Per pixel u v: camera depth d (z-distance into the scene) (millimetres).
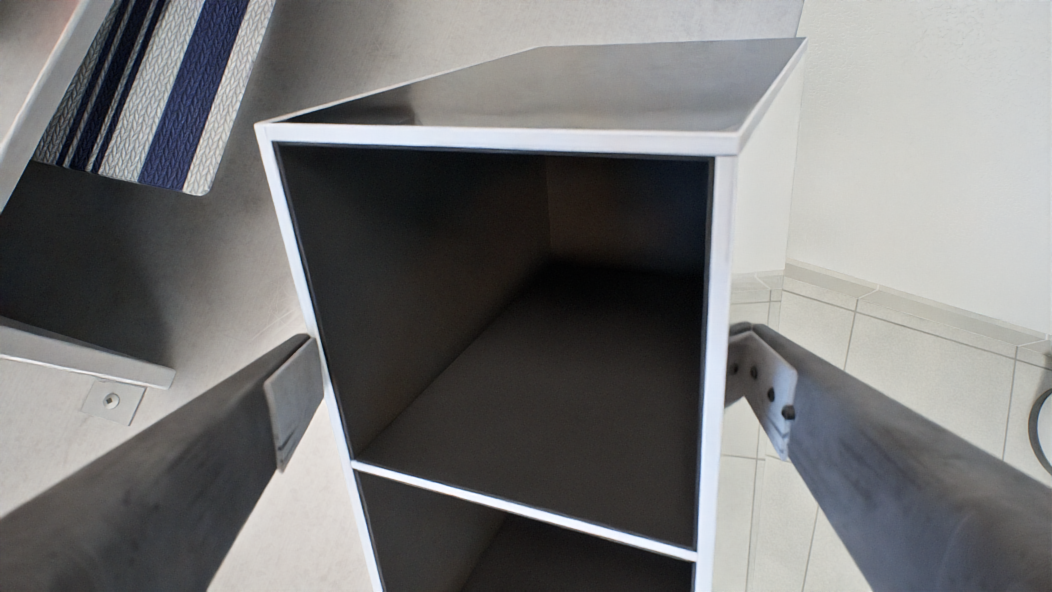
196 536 83
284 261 388
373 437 149
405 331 156
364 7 430
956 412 1297
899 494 78
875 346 1321
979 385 1311
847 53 719
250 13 422
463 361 178
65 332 374
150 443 83
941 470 74
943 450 78
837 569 1220
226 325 378
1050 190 843
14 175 225
